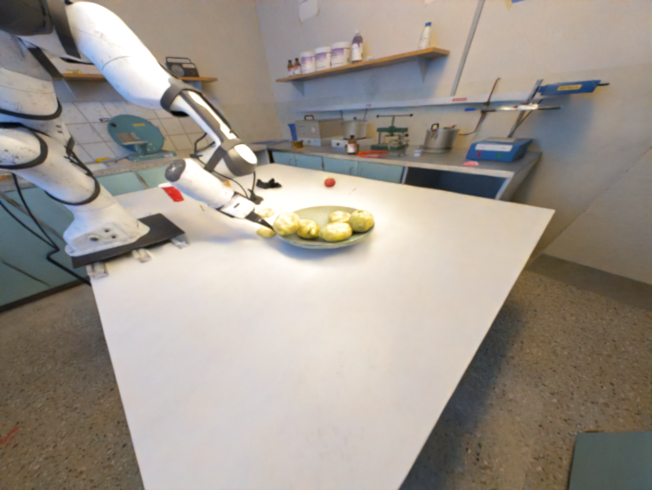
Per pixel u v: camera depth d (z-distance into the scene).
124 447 0.790
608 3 0.847
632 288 1.150
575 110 1.057
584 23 0.904
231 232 0.779
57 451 0.791
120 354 0.393
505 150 1.036
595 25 0.891
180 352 0.390
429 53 1.162
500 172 0.938
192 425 0.297
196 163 0.510
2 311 1.402
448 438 0.765
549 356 0.987
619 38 0.875
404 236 0.693
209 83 1.874
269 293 0.506
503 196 1.093
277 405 0.312
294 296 0.494
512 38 1.048
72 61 0.476
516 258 0.568
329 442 0.274
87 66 1.418
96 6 0.374
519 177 1.115
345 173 1.531
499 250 0.602
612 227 1.072
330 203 0.968
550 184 1.282
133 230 0.700
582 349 1.006
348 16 1.426
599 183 1.152
